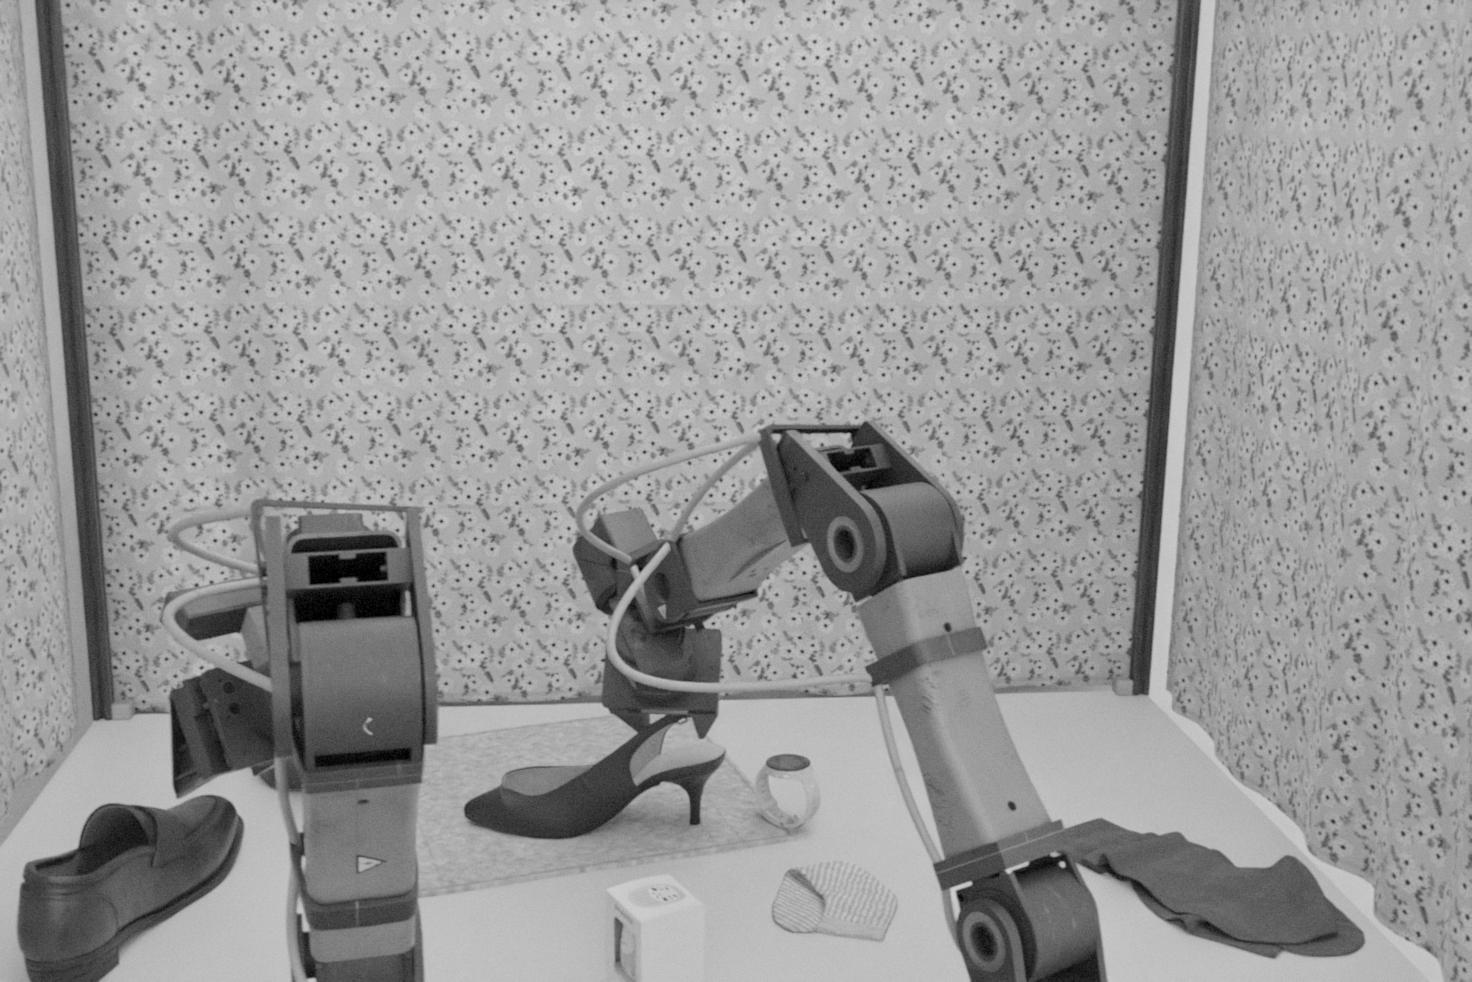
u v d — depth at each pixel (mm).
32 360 1643
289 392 1783
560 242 1782
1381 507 1425
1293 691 1593
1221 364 1764
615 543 1372
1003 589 1927
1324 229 1518
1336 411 1499
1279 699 1622
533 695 1889
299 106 1718
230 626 1175
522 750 1737
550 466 1835
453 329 1788
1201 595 1826
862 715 1862
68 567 1829
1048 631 1949
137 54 1690
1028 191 1822
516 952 1335
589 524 1864
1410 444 1388
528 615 1868
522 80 1737
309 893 930
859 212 1799
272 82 1708
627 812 1590
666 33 1742
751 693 1957
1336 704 1487
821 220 1799
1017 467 1896
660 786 1652
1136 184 1829
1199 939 1372
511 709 1865
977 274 1834
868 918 1389
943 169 1804
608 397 1835
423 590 829
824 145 1780
